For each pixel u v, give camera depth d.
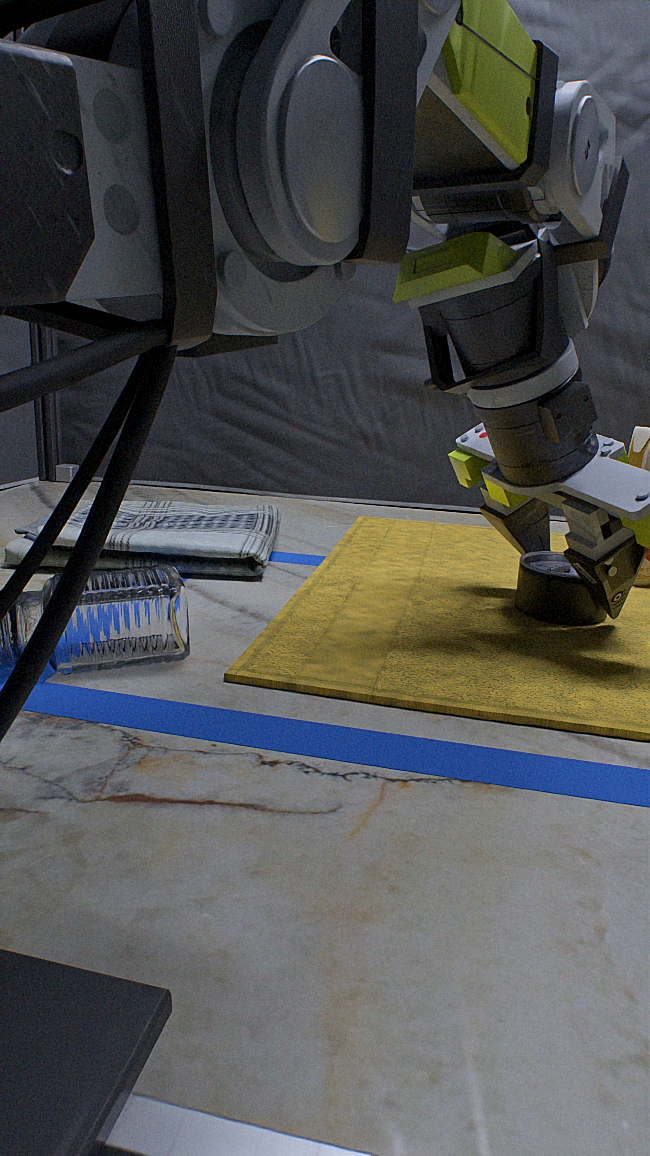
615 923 0.210
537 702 0.336
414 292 0.335
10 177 0.112
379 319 0.728
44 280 0.121
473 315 0.353
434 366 0.386
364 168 0.175
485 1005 0.181
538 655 0.389
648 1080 0.162
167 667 0.366
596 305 0.680
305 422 0.767
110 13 0.147
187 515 0.612
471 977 0.189
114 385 0.806
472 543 0.617
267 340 0.204
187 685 0.347
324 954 0.195
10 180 0.112
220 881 0.220
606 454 0.394
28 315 0.171
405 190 0.187
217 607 0.452
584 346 0.692
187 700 0.333
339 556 0.559
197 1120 0.120
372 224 0.179
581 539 0.394
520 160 0.274
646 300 0.667
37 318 0.169
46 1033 0.127
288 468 0.785
